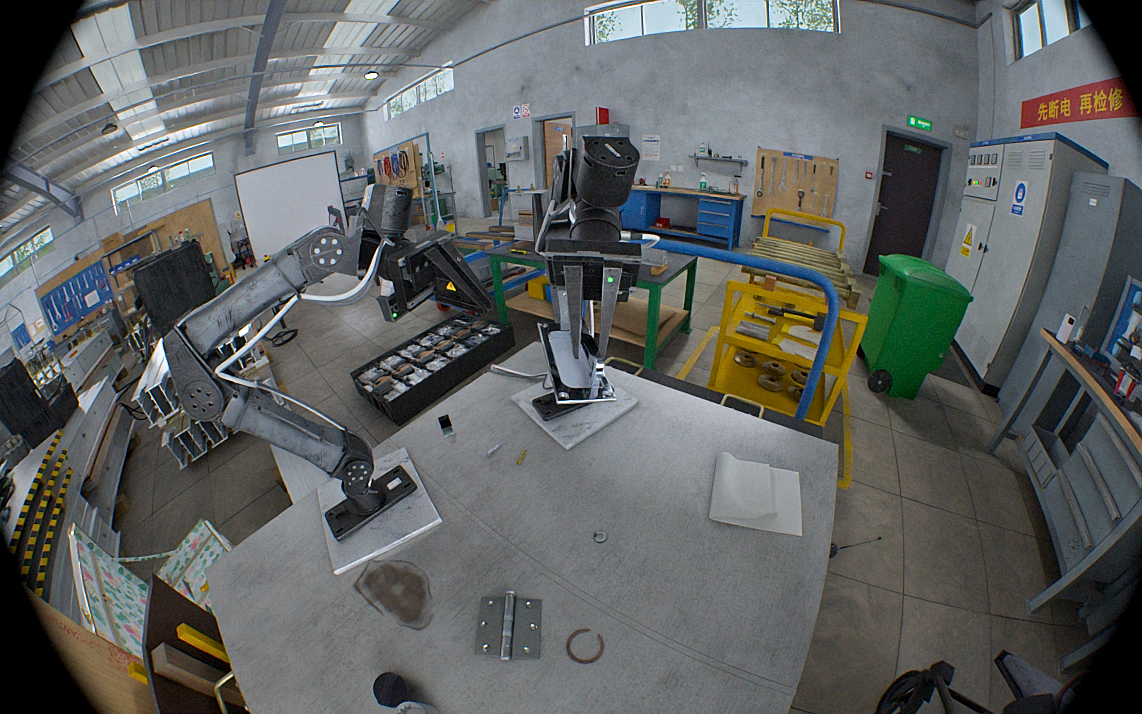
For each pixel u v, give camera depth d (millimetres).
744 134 3857
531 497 562
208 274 1284
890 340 1467
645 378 898
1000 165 1145
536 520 521
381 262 376
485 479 596
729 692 263
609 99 4673
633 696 277
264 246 2748
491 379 876
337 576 391
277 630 280
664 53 3817
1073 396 614
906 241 3235
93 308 1986
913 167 2747
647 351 1853
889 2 1653
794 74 3025
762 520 484
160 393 949
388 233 389
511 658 324
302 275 318
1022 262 1024
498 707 263
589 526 510
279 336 2570
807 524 462
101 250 1945
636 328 2017
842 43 2410
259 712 157
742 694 256
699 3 3190
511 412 762
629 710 261
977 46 1198
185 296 1158
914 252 3212
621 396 785
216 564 332
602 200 345
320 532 456
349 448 434
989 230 1436
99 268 1977
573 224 376
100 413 793
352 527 458
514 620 369
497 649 330
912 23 1650
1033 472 666
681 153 4519
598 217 361
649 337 1804
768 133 3659
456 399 805
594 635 354
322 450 402
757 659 293
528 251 2187
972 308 1701
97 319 1941
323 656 273
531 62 4998
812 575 381
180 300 1132
